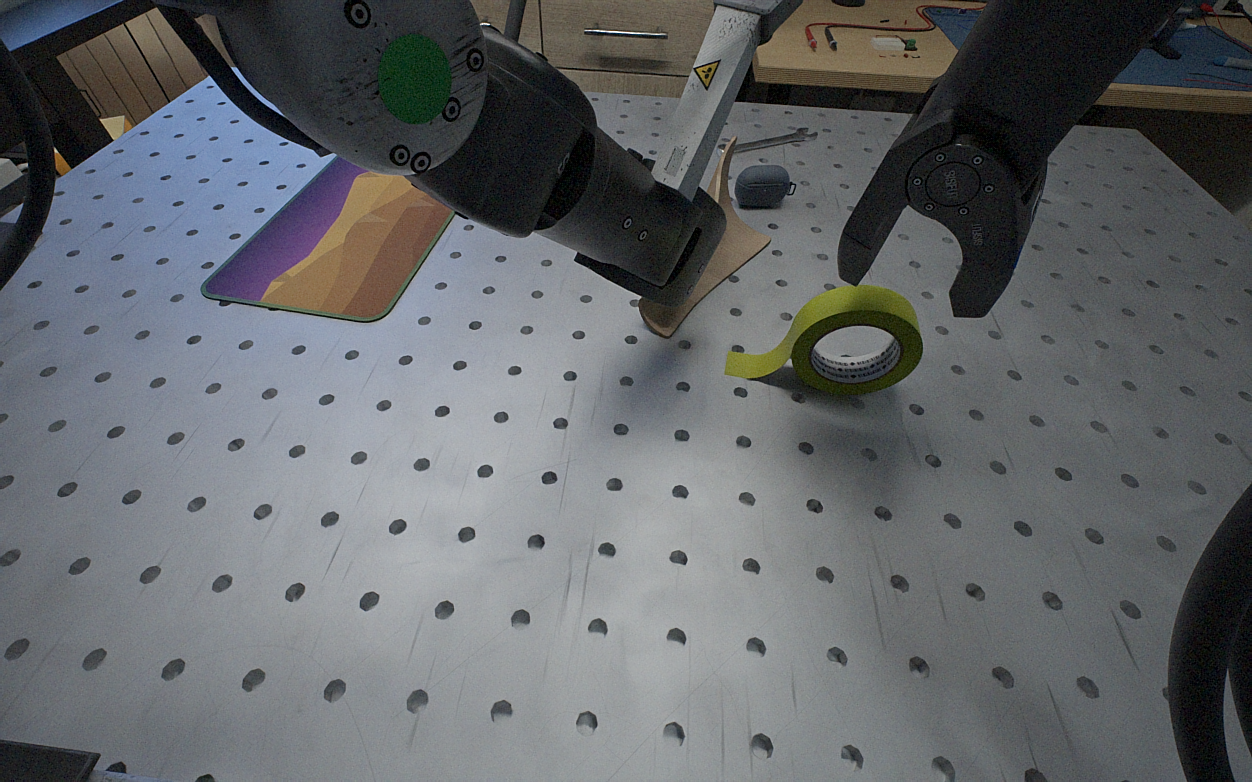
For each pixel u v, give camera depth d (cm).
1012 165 26.5
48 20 90.0
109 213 62.5
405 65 16.6
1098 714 32.1
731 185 69.4
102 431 43.3
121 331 50.5
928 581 37.0
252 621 34.4
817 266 59.0
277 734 30.5
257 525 38.5
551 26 111.6
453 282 56.0
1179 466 43.4
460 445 43.2
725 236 60.9
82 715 30.9
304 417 44.6
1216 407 47.4
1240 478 42.8
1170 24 95.1
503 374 48.1
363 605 35.9
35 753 26.0
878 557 38.0
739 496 41.4
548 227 27.8
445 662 33.1
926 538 39.0
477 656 33.4
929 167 27.6
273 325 51.4
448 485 40.9
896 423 45.5
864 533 39.1
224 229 61.0
